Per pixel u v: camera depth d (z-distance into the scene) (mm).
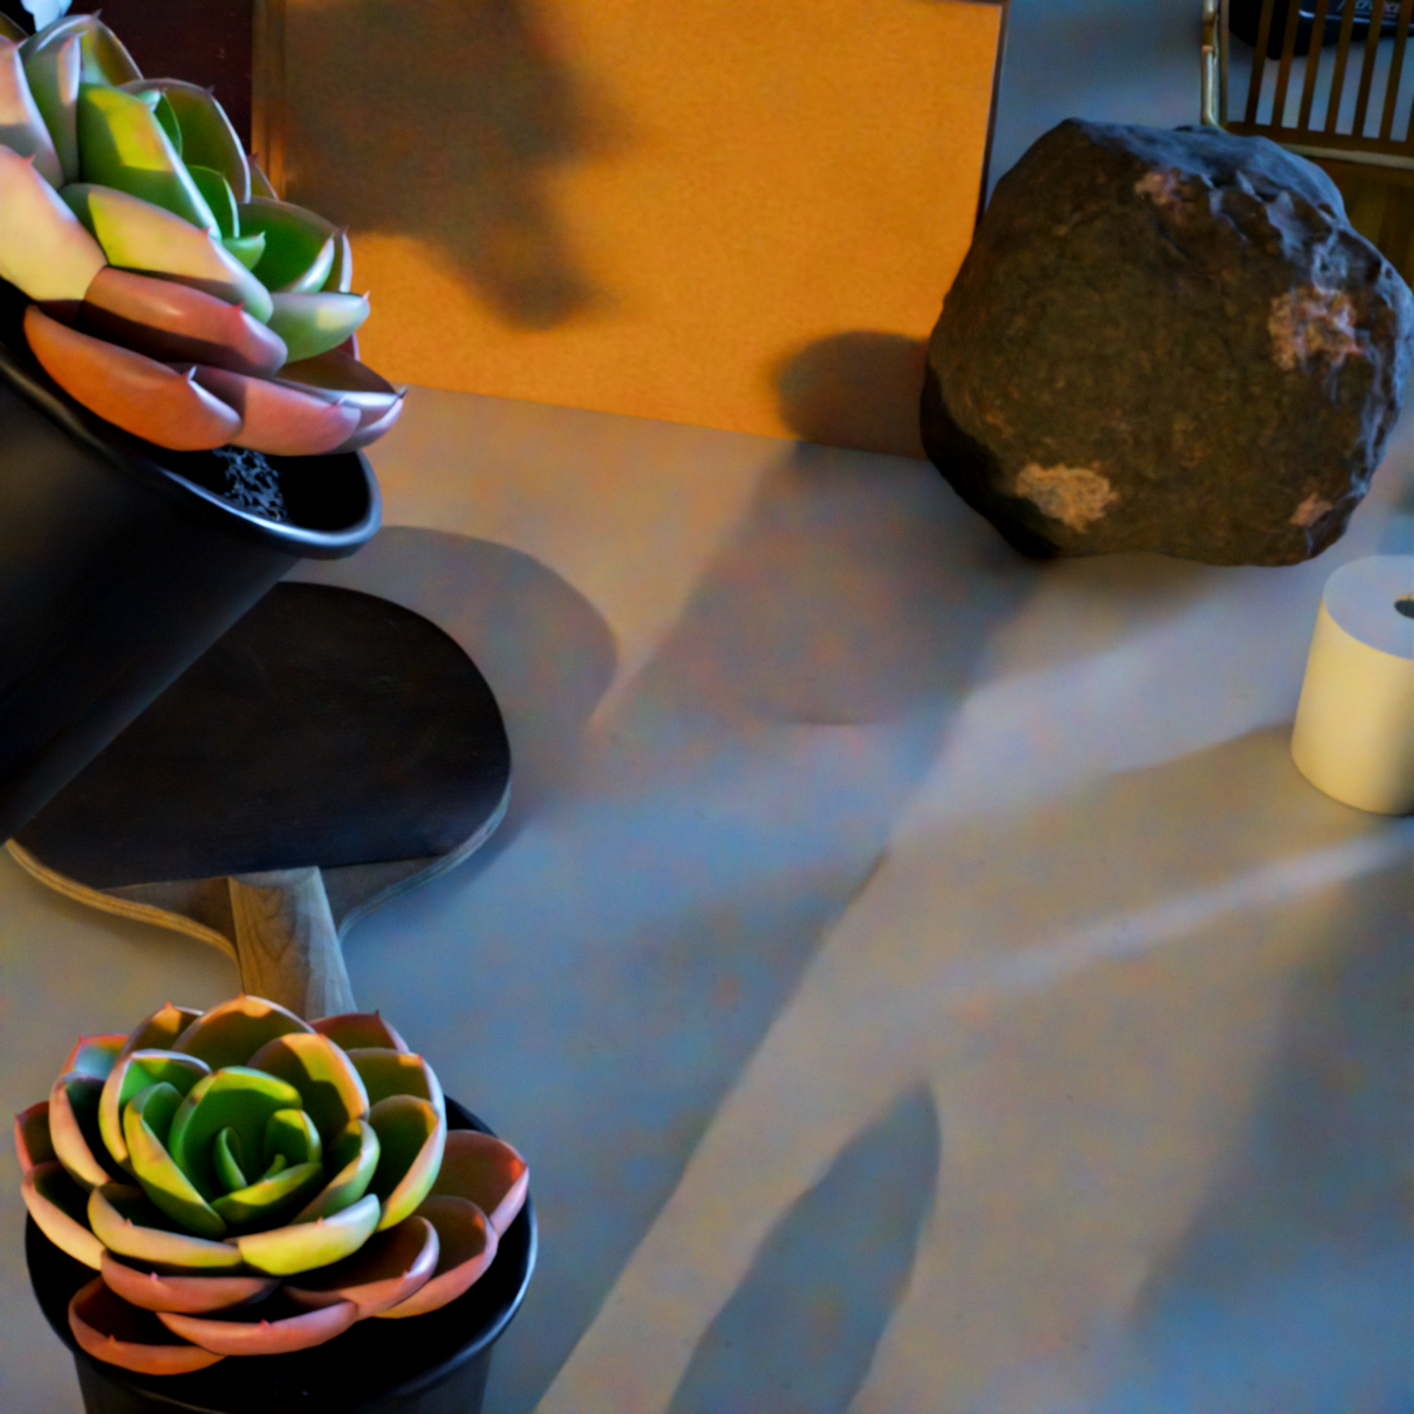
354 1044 803
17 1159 913
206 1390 751
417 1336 766
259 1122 775
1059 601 1143
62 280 541
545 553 1148
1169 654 1123
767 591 1138
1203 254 1092
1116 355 1089
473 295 1199
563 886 1015
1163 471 1103
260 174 620
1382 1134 951
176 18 3300
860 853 1034
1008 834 1045
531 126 1158
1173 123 1417
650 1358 871
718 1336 879
